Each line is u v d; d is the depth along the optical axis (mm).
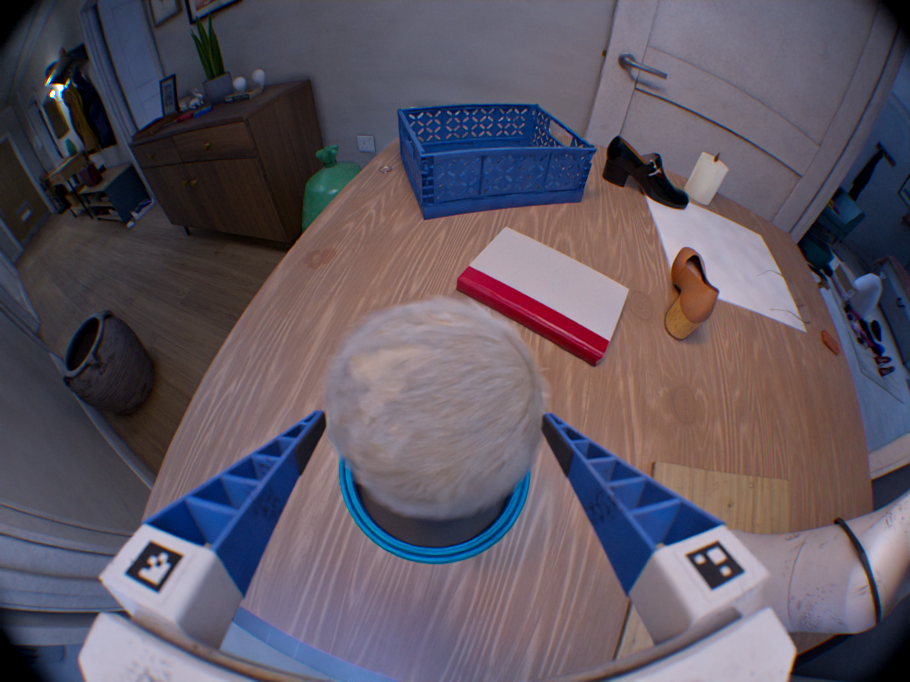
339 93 1081
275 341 408
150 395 1040
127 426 941
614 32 574
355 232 530
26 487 166
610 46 616
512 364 152
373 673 204
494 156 476
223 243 1568
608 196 638
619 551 71
